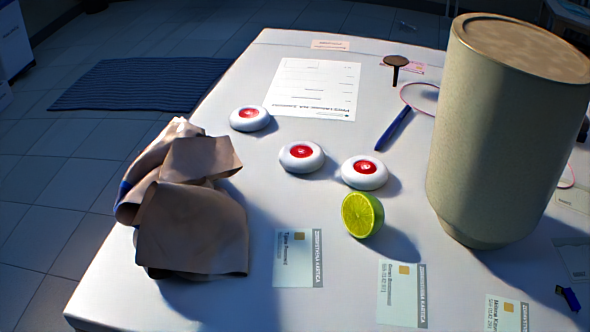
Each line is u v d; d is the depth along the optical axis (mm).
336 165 632
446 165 466
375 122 693
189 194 480
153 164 533
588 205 593
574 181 619
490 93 365
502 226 476
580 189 612
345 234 559
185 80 2194
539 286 512
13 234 1626
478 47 351
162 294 516
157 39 2575
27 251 1569
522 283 514
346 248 547
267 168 631
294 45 863
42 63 2574
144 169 532
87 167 1827
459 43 366
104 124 2013
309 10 2764
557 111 349
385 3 2826
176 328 491
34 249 1573
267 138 671
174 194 465
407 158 641
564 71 343
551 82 327
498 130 386
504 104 363
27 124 2100
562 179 624
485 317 489
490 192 444
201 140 515
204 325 492
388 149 653
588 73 343
